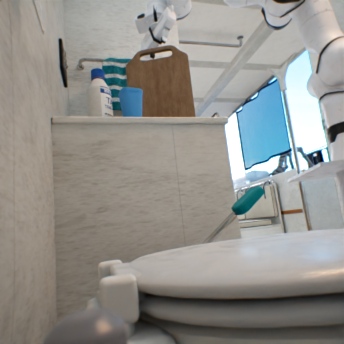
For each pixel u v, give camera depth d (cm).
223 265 23.0
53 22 88.6
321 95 100.7
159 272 24.5
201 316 20.4
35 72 52.2
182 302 22.2
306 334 19.3
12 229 32.2
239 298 19.8
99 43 142.9
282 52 282.6
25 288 36.5
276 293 18.7
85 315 8.5
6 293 29.2
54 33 89.1
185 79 97.6
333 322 18.2
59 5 116.3
